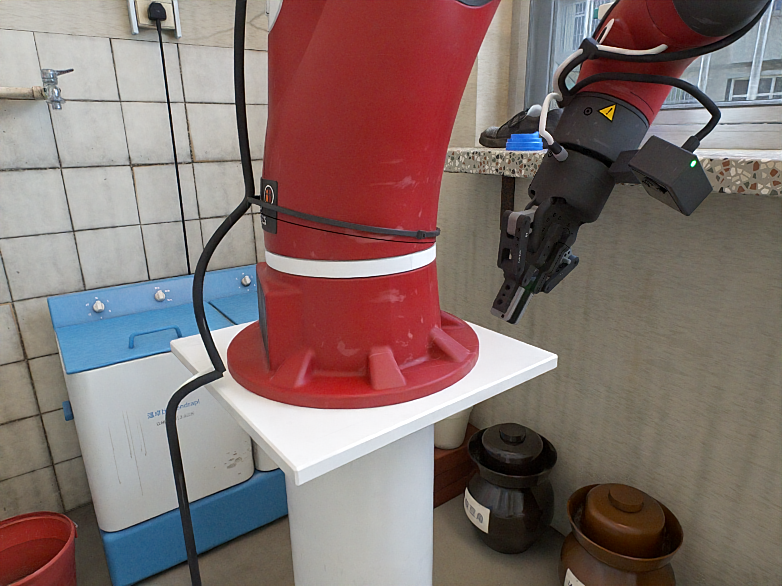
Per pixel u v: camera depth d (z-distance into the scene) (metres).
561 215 0.511
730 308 0.897
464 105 1.321
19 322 1.253
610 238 1.058
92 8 1.192
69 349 1.084
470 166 1.037
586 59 0.470
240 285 1.459
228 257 1.518
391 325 0.370
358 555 0.426
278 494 1.337
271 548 1.287
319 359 0.370
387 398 0.345
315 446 0.303
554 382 1.249
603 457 1.173
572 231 0.534
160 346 1.095
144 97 1.295
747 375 0.895
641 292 1.025
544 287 0.539
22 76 1.148
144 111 1.303
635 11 0.438
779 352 0.849
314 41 0.324
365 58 0.312
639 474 1.105
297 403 0.347
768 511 0.908
